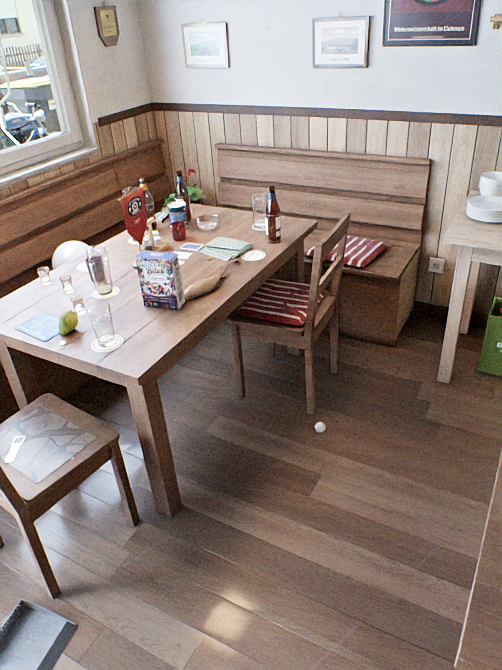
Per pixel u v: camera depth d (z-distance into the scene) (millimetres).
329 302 2488
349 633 1644
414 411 2498
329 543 1924
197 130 3329
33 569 1896
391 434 2378
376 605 1716
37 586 1838
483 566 1008
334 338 2666
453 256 2944
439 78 2531
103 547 1961
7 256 2633
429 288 3111
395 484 2136
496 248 2156
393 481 2150
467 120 2559
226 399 2652
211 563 1882
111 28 2933
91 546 1967
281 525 2002
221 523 2025
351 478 2176
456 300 2408
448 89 2537
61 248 2641
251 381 2765
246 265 2209
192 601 1764
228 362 2920
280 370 2832
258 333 2402
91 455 1728
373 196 2971
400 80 2620
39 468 1685
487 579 985
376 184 2910
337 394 2637
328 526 1986
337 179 3005
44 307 1999
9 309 2002
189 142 3403
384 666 1555
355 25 2574
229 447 2368
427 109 2628
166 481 1964
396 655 1579
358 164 2920
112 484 2220
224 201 3423
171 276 1851
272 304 2427
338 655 1590
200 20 2956
